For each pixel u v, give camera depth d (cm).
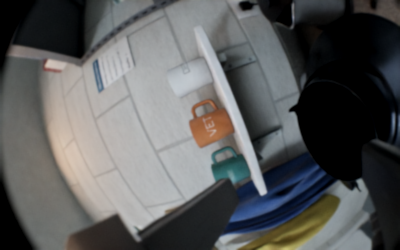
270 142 43.0
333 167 9.4
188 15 34.0
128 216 47.2
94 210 46.8
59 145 38.6
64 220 26.9
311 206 48.3
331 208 38.9
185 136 41.1
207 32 35.6
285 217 33.3
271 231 48.5
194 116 33.0
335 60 7.3
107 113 38.2
